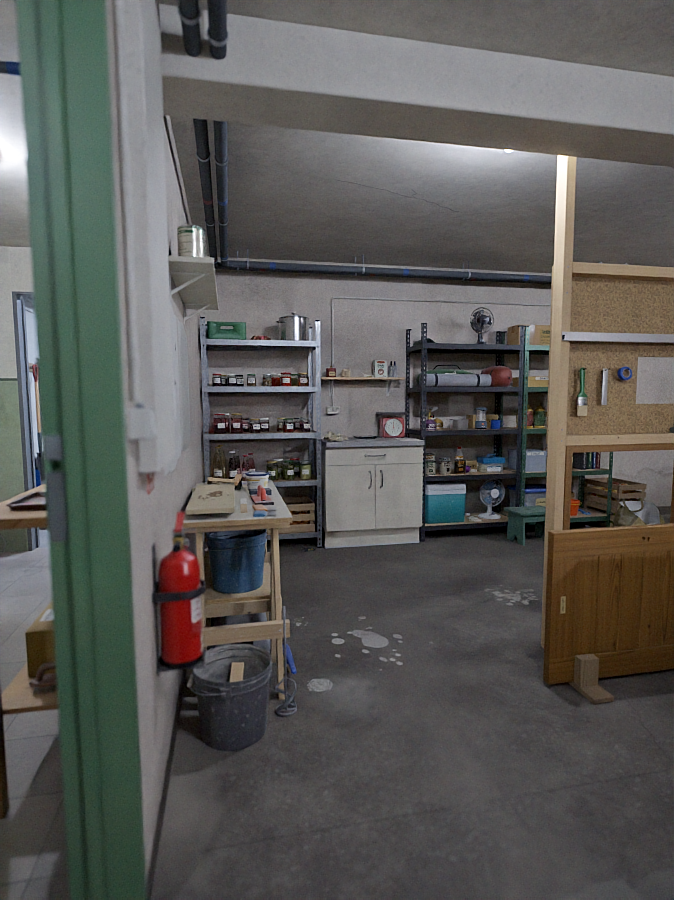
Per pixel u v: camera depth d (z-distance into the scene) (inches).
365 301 177.04
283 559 152.59
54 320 39.26
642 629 85.62
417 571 141.07
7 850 53.42
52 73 37.30
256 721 69.61
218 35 58.41
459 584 130.81
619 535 82.72
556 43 68.04
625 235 146.89
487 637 101.24
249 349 169.57
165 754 60.46
